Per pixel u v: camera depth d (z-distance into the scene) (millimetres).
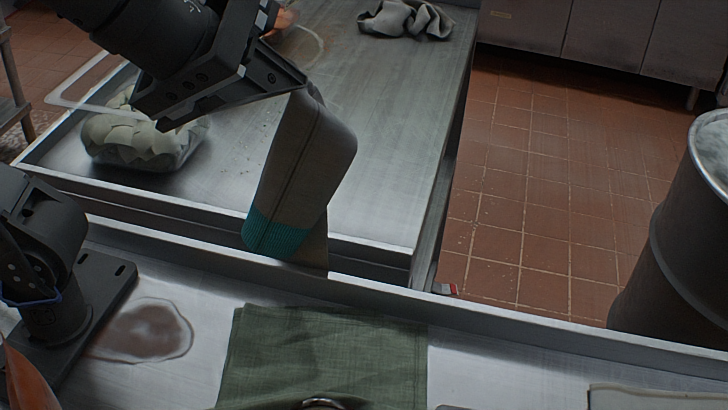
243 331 551
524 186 2158
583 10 2464
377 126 819
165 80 378
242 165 739
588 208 2085
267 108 840
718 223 991
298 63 944
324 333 561
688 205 1068
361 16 1056
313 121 475
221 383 513
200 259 609
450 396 522
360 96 876
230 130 795
